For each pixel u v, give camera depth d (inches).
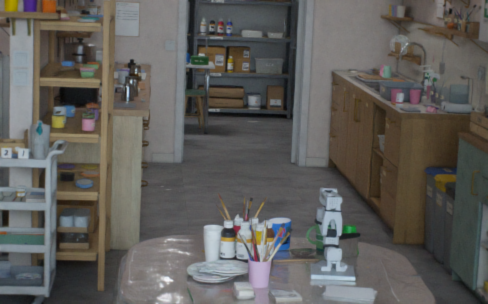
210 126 501.69
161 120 402.81
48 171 221.97
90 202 263.94
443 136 294.94
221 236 157.44
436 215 284.18
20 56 233.18
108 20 234.82
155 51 398.33
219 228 160.58
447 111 295.58
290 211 333.53
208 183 370.79
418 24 376.46
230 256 157.44
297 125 409.93
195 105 542.24
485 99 298.82
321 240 167.75
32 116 236.52
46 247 224.61
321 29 401.81
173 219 316.51
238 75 532.37
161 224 309.84
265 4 527.57
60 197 240.76
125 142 276.27
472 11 314.53
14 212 239.28
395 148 299.28
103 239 242.89
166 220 314.91
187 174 385.02
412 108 298.65
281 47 549.52
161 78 400.18
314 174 395.37
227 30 531.67
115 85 312.09
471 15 315.40
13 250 224.18
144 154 404.45
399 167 295.43
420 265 278.22
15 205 222.63
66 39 323.60
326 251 158.88
